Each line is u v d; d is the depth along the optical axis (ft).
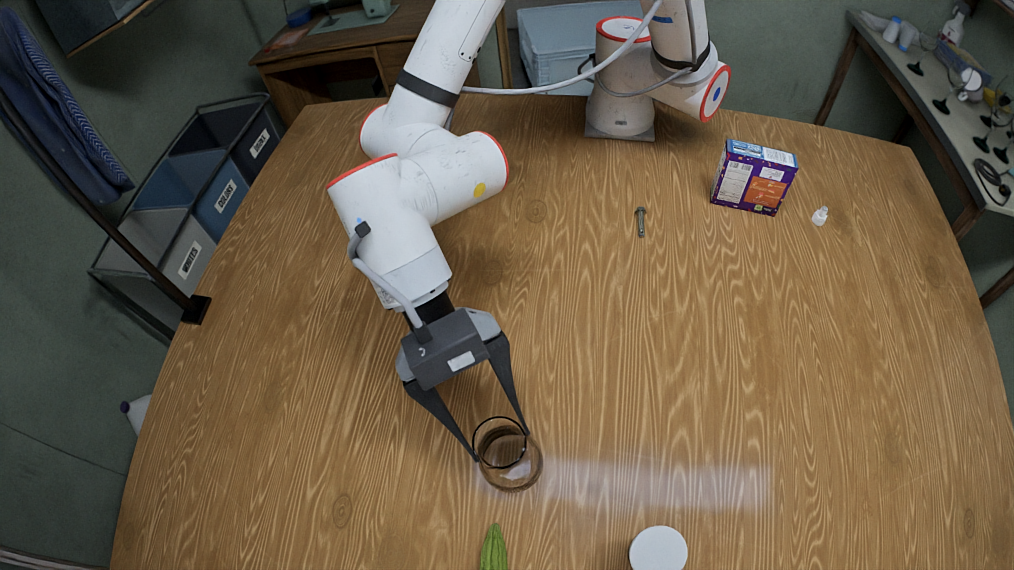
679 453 1.848
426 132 1.548
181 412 2.000
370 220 1.283
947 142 3.035
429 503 1.781
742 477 1.765
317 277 2.434
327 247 2.548
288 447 1.913
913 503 1.570
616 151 2.847
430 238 1.410
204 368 2.145
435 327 1.292
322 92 6.698
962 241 4.638
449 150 1.472
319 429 1.963
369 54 4.917
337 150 3.038
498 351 1.582
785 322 2.147
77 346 3.359
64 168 2.560
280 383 2.093
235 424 1.971
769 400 1.940
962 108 3.342
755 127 2.975
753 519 1.662
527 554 1.658
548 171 2.769
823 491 1.683
